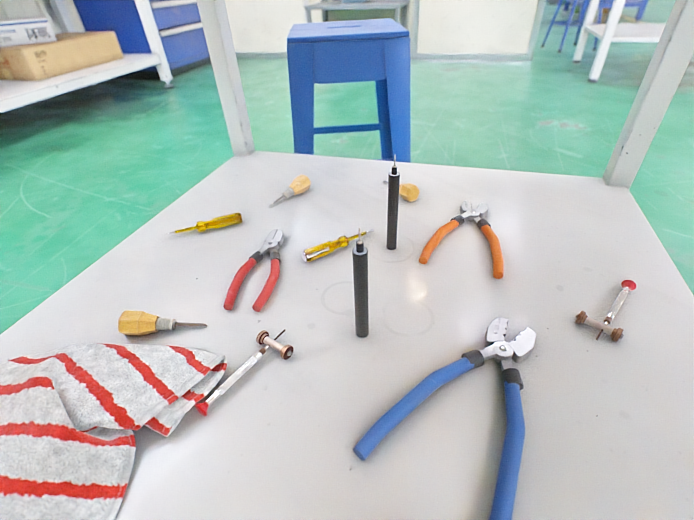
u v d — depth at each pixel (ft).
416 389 1.204
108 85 8.443
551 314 1.502
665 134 4.816
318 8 7.985
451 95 6.649
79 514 0.974
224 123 5.928
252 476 1.065
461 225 2.038
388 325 1.492
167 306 1.631
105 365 1.224
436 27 8.772
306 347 1.422
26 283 2.949
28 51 5.777
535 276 1.686
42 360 1.284
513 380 1.214
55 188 4.299
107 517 0.985
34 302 2.768
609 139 4.762
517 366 1.317
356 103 6.501
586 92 6.449
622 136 2.204
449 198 2.278
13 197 4.160
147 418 1.130
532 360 1.334
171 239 2.048
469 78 7.570
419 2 8.559
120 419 1.112
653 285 1.609
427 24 8.786
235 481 1.056
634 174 2.242
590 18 7.689
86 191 4.203
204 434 1.168
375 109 6.181
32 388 1.099
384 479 1.044
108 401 1.137
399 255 1.850
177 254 1.935
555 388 1.243
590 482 1.017
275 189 2.469
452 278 1.699
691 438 1.097
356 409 1.213
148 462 1.108
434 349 1.390
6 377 1.222
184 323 1.509
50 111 6.916
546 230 1.967
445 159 4.485
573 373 1.285
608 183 2.315
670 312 1.484
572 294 1.586
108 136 5.664
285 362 1.371
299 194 2.400
